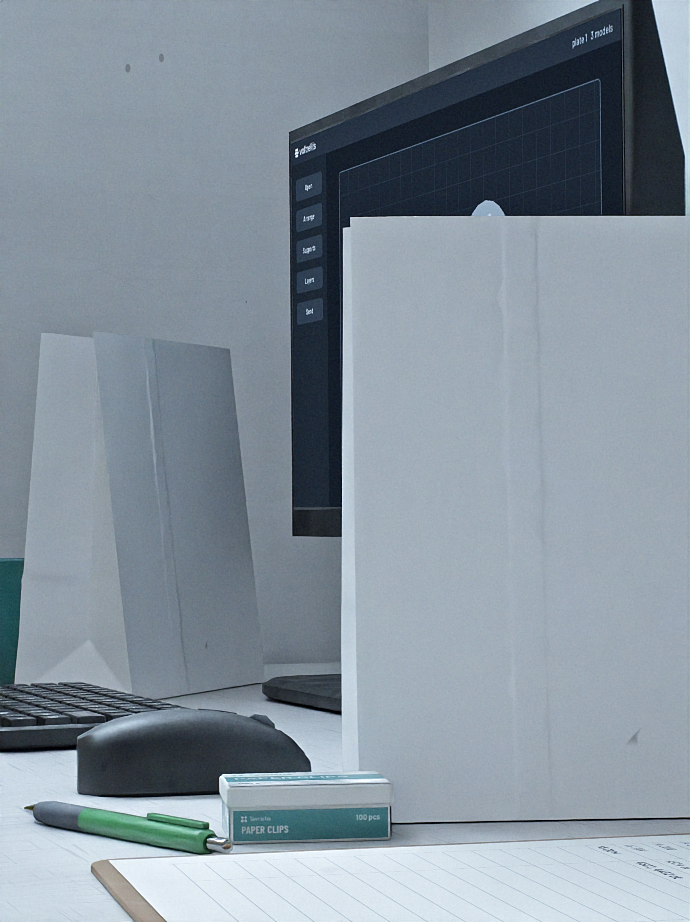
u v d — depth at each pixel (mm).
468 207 1496
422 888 770
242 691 1675
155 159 1982
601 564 974
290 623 2012
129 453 1608
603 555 974
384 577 966
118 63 1974
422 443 975
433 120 1545
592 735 964
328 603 2023
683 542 977
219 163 2000
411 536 969
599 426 981
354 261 984
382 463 973
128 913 742
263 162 2013
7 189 1941
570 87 1369
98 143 1967
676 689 969
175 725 1065
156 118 1983
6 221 1940
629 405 982
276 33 2019
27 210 1946
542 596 970
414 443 974
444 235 985
